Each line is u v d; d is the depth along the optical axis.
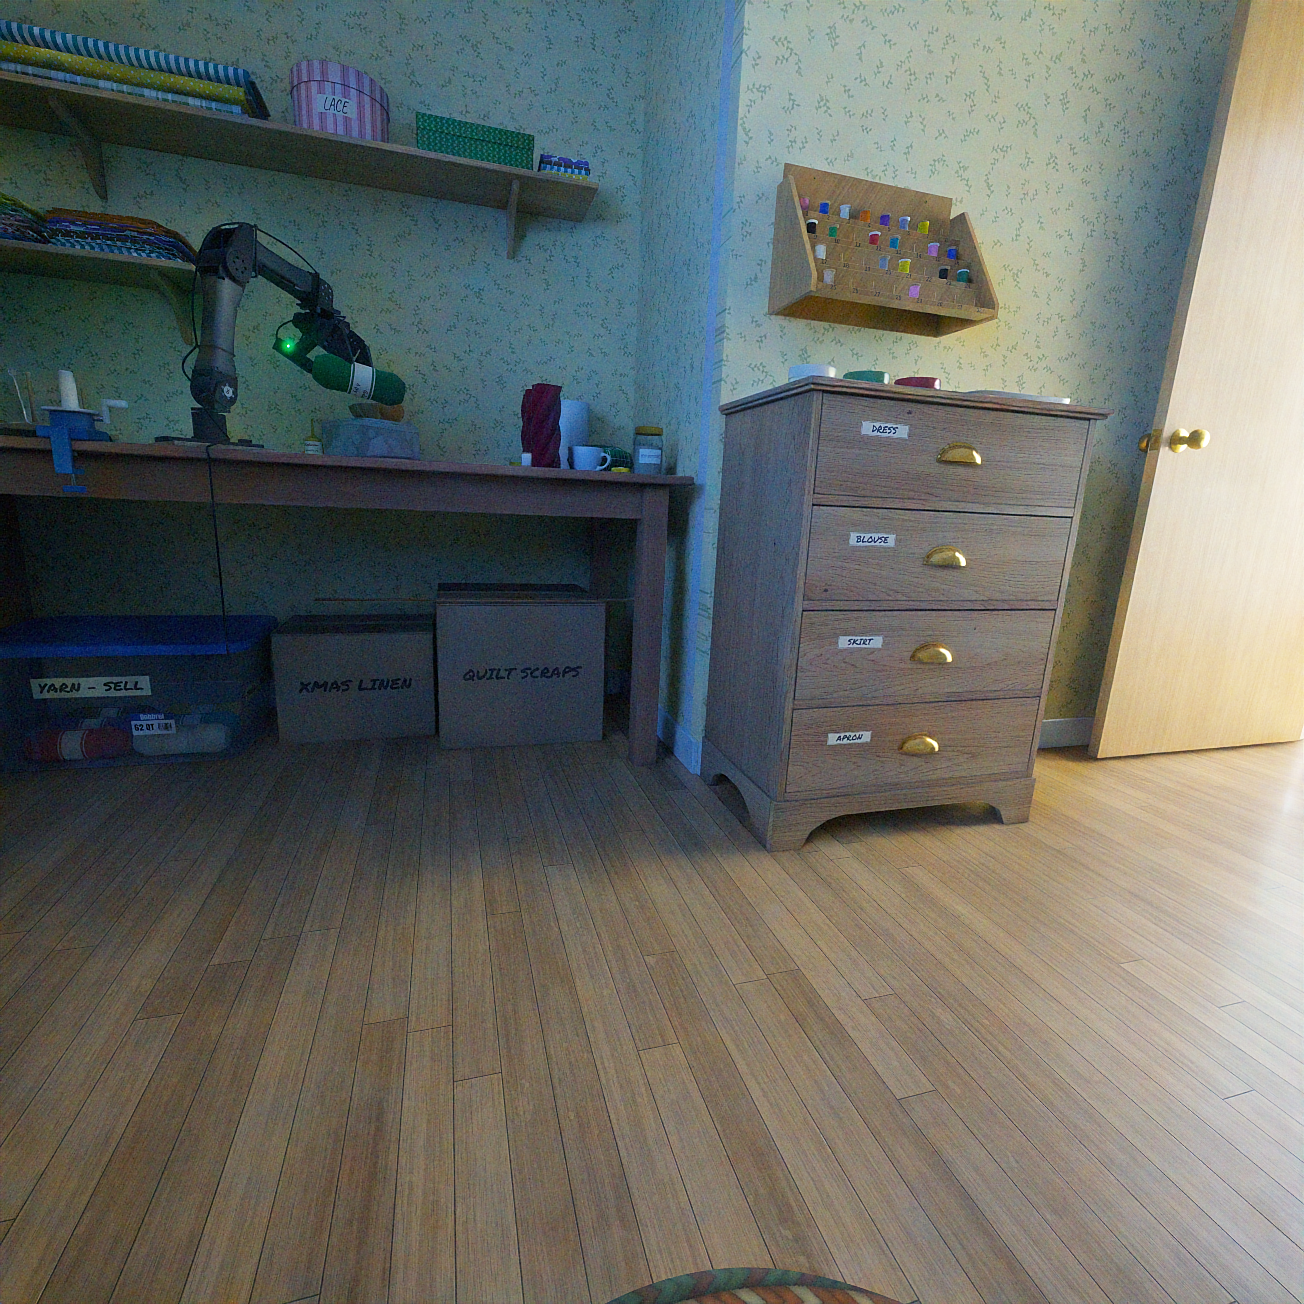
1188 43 1.691
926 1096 0.807
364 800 1.516
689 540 1.766
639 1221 0.652
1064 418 1.342
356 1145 0.715
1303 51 1.630
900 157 1.544
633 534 2.293
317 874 1.216
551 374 2.161
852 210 1.532
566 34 1.964
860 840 1.434
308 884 1.184
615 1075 0.817
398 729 1.910
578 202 1.944
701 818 1.502
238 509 1.992
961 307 1.459
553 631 1.847
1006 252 1.675
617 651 2.437
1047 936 1.130
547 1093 0.788
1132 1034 0.920
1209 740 2.098
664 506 1.644
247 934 1.044
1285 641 2.097
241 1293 0.579
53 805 1.428
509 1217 0.650
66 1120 0.728
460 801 1.533
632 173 2.098
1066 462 1.368
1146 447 1.854
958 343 1.693
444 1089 0.787
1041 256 1.706
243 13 1.746
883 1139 0.749
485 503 1.542
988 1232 0.656
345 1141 0.718
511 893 1.184
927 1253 0.635
